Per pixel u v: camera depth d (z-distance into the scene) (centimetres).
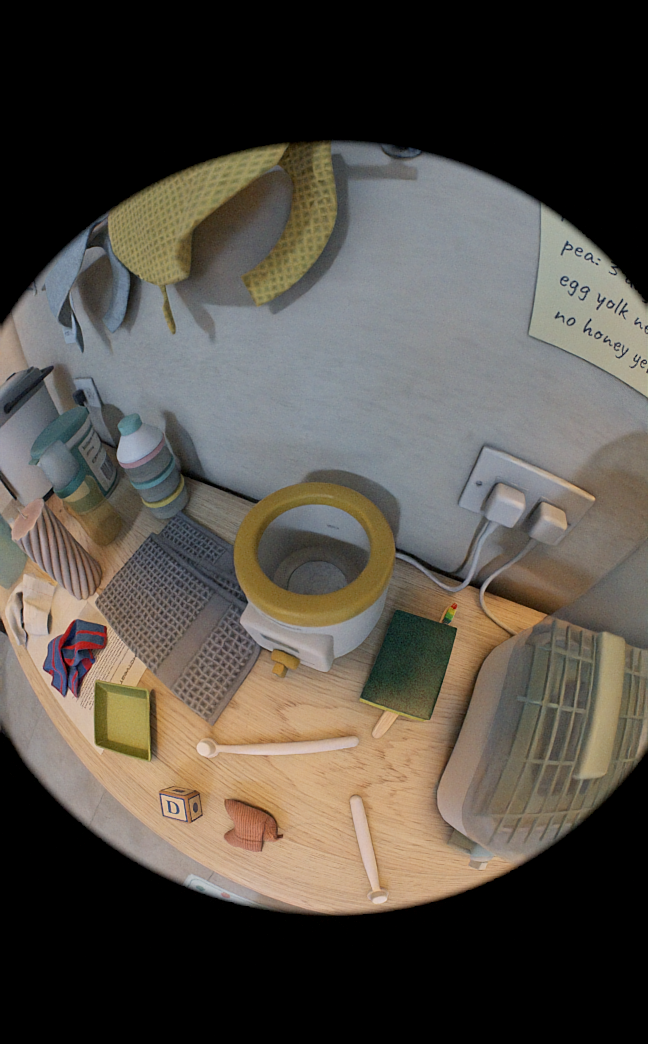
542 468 19.3
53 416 38.2
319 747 21.9
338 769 21.3
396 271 13.4
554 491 19.3
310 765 21.5
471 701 23.4
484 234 8.6
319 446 29.4
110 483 42.1
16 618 22.9
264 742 22.8
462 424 20.4
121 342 27.4
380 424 24.1
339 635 20.8
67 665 23.9
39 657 23.6
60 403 53.6
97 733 18.7
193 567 33.6
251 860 13.5
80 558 28.3
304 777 20.7
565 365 12.5
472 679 26.4
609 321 8.0
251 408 29.0
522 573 29.2
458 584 33.5
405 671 24.3
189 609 30.2
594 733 5.7
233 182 5.2
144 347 27.0
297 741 23.0
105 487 41.0
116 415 43.2
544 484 19.4
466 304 13.3
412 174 6.6
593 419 13.8
